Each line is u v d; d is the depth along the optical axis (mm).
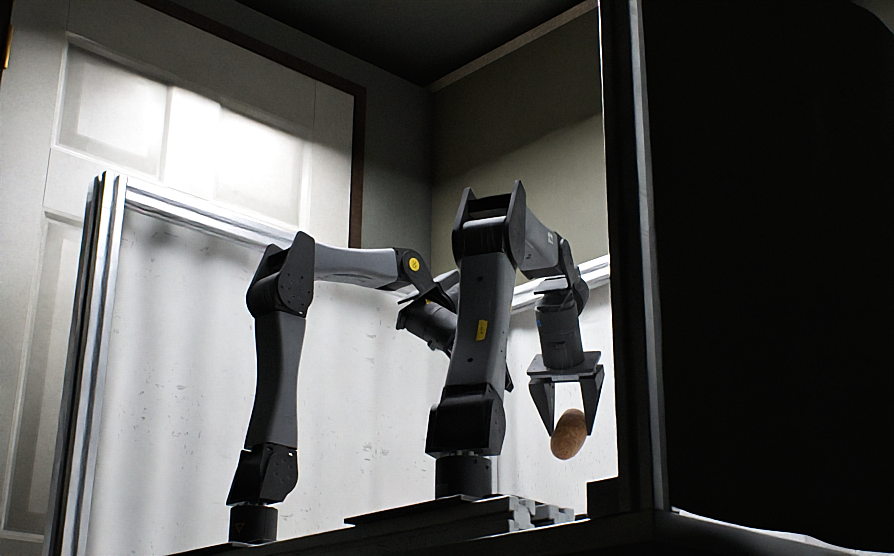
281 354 1809
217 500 2185
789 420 1297
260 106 2773
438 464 1452
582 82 2778
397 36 3115
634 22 1329
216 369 2255
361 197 2903
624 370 1206
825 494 1314
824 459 1327
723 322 1284
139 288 2210
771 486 1257
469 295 1594
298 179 2808
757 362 1305
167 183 2554
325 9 3008
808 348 1353
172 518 2136
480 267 1606
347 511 2387
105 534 2035
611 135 1299
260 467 1735
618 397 1203
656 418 1177
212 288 2298
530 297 2605
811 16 1578
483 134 2981
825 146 1521
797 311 1358
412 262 2034
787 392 1309
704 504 1182
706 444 1208
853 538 1335
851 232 1505
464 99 3068
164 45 2640
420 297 2069
